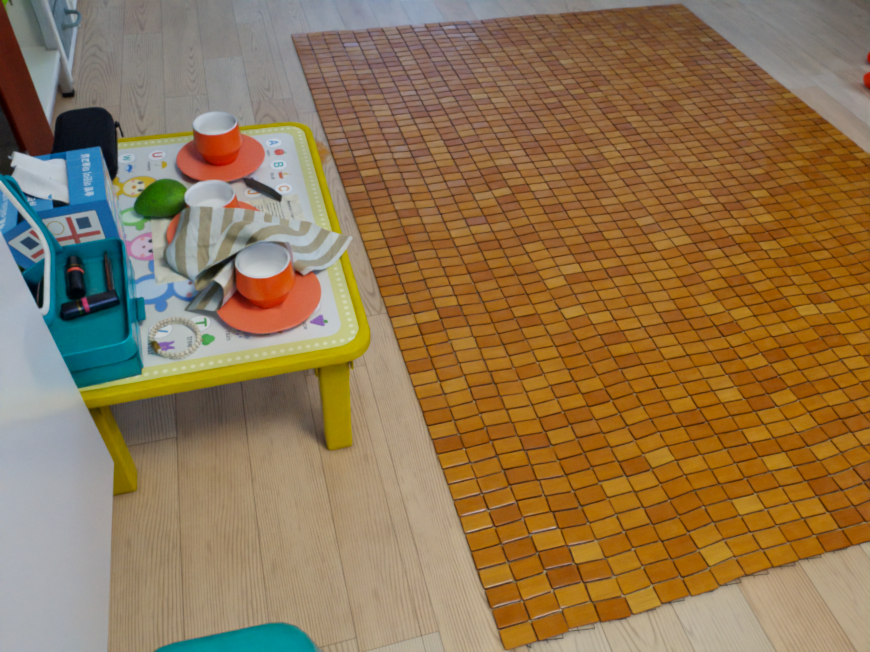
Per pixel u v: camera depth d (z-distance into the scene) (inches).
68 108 73.03
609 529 43.15
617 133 74.99
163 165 48.80
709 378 52.22
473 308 55.70
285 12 91.67
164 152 49.88
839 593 41.35
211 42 84.81
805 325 56.40
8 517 22.88
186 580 39.82
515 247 61.12
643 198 67.17
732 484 45.83
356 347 38.18
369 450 46.39
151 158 49.30
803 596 41.11
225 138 46.43
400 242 60.78
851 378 52.74
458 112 76.29
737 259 61.62
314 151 50.86
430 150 70.84
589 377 51.47
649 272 59.80
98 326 36.48
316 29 88.74
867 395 51.70
